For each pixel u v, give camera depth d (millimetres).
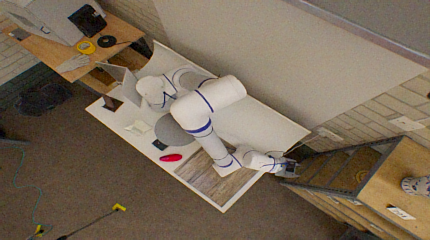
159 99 1309
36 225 1877
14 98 2282
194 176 1317
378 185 853
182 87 1226
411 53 490
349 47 711
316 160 1714
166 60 1549
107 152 2124
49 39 1680
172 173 1327
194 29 1245
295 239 1827
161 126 1386
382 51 651
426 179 732
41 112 2173
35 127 2226
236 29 1004
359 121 1065
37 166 2073
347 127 1179
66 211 1919
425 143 907
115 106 1492
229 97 771
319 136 1511
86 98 2351
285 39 864
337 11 519
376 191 845
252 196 1963
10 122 2248
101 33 1700
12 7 1309
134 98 1394
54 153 2121
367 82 795
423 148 909
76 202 1948
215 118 1463
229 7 900
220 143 981
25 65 2105
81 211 1919
